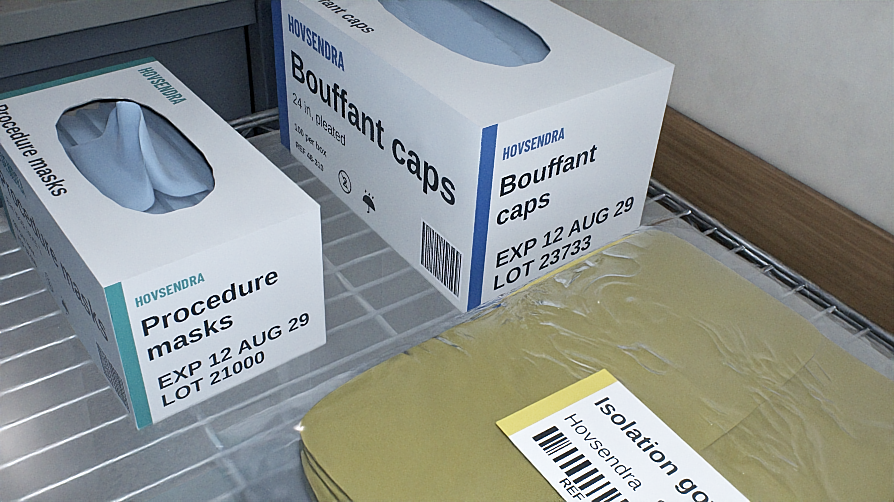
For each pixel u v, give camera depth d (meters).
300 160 0.583
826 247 0.516
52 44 0.847
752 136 0.543
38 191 0.397
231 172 0.417
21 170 0.409
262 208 0.395
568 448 0.324
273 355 0.429
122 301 0.356
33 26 0.796
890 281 0.488
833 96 0.488
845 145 0.491
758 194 0.546
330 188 0.558
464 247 0.449
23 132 0.436
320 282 0.423
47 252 0.428
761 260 0.529
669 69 0.464
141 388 0.386
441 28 0.509
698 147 0.574
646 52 0.477
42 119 0.447
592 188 0.479
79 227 0.377
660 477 0.315
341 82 0.499
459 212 0.441
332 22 0.487
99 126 0.466
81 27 0.822
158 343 0.379
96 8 0.821
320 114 0.535
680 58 0.570
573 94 0.433
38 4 0.795
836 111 0.489
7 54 0.827
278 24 0.542
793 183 0.522
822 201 0.509
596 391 0.347
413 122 0.449
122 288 0.353
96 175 0.424
